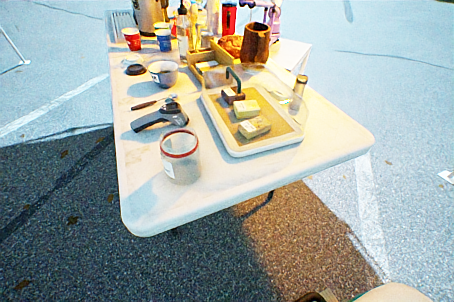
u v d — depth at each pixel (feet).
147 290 3.166
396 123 6.276
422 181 4.780
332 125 2.258
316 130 2.190
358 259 3.567
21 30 10.669
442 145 5.648
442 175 4.904
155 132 2.092
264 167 1.817
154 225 1.440
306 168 1.833
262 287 3.234
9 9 12.953
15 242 3.617
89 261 3.423
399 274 3.442
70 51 9.215
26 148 5.121
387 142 5.669
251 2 2.920
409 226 4.017
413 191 4.580
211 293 3.161
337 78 8.218
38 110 6.189
